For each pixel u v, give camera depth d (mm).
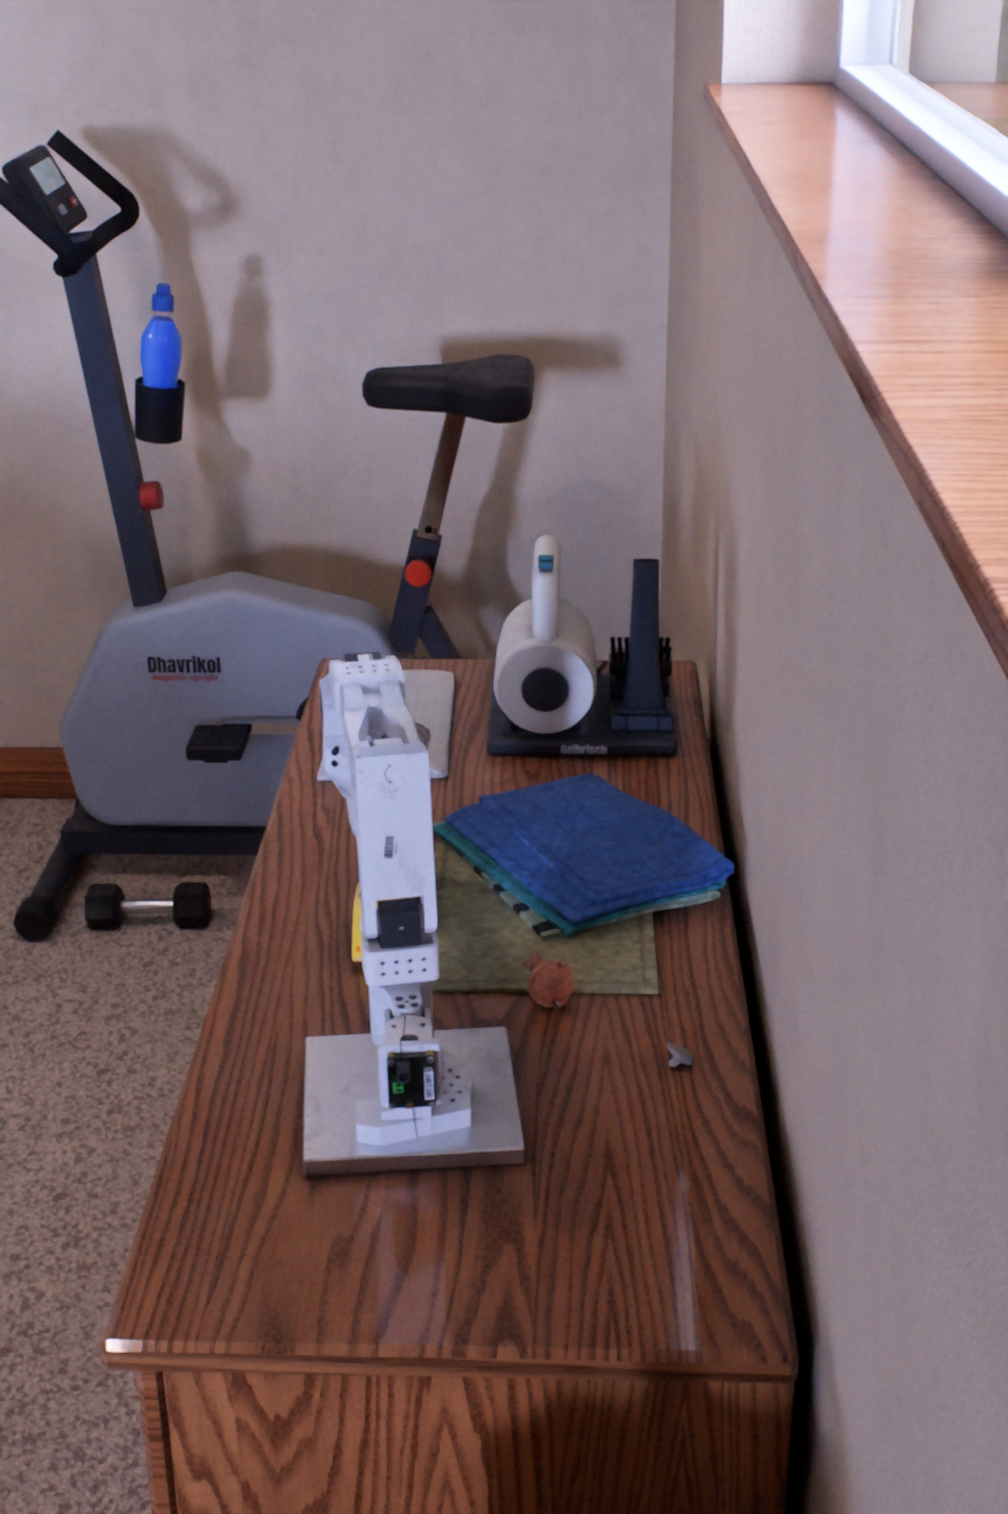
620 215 3220
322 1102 1403
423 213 3230
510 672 1945
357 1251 1275
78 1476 2143
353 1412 1232
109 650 3177
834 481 1170
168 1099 2794
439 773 1927
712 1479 1244
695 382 2515
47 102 3178
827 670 1196
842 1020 1120
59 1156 2673
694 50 2583
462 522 3450
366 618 3165
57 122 3191
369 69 3139
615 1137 1386
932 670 848
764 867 1577
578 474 3406
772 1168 1500
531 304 3286
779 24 2064
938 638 834
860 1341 1043
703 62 2399
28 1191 2603
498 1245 1279
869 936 1021
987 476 760
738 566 1844
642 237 3233
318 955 1620
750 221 1742
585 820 1781
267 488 3437
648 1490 1250
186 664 3181
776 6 2057
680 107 2919
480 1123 1378
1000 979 710
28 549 3501
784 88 2033
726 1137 1385
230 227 3251
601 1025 1519
